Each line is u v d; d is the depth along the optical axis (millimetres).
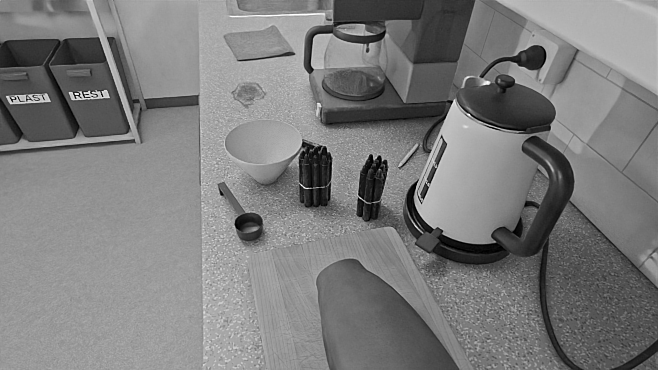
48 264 1600
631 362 424
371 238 569
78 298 1494
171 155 2157
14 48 2070
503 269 568
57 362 1319
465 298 528
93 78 1948
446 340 460
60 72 1893
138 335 1398
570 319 514
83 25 2108
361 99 818
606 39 162
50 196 1881
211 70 979
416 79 782
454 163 511
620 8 155
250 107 860
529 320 509
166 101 2485
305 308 481
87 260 1622
